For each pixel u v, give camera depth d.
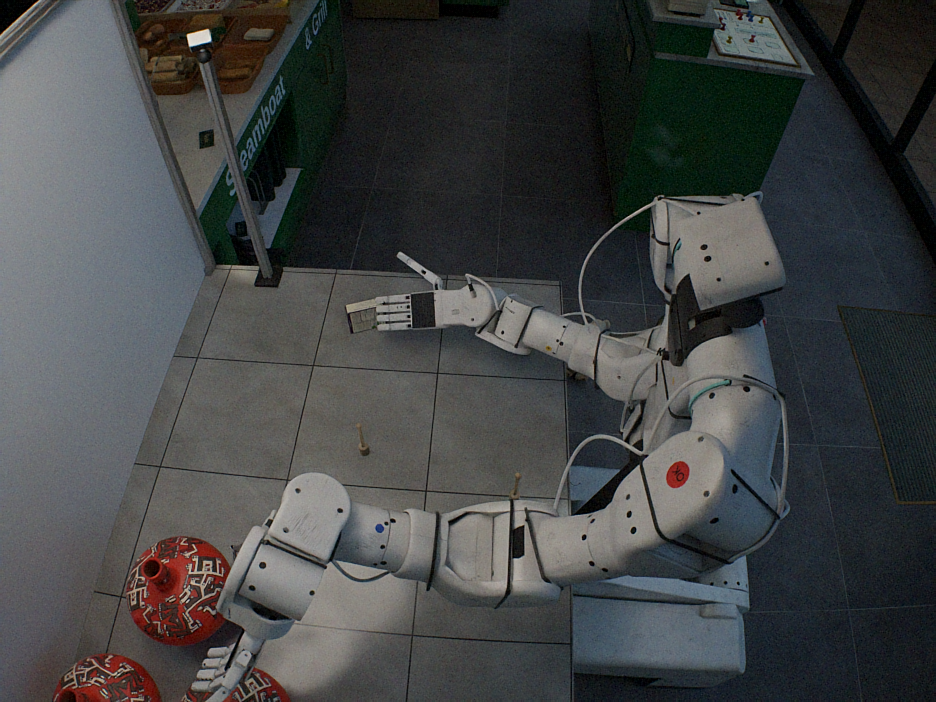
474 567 0.777
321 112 2.725
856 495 1.986
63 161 0.935
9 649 0.809
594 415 2.190
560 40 3.837
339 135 3.161
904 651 1.650
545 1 4.206
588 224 2.779
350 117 3.274
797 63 2.077
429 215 2.802
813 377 2.288
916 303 2.530
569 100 3.396
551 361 1.399
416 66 3.605
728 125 2.278
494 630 1.051
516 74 3.558
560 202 2.866
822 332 2.423
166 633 0.908
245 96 1.951
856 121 3.418
